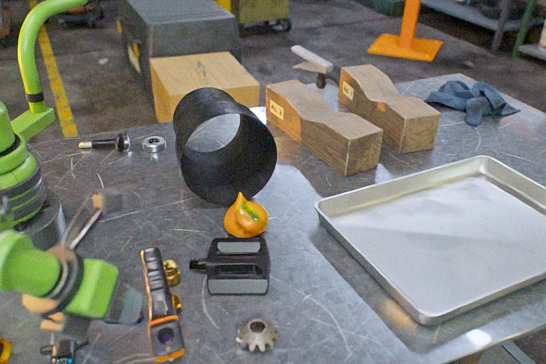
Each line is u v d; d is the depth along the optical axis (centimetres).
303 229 92.9
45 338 71.5
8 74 385.0
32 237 83.4
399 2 535.8
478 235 92.4
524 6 452.5
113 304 54.9
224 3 413.1
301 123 117.5
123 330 72.8
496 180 108.0
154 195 101.2
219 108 92.3
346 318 75.4
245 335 69.7
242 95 270.5
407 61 428.3
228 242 85.9
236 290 78.4
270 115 129.0
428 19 536.2
